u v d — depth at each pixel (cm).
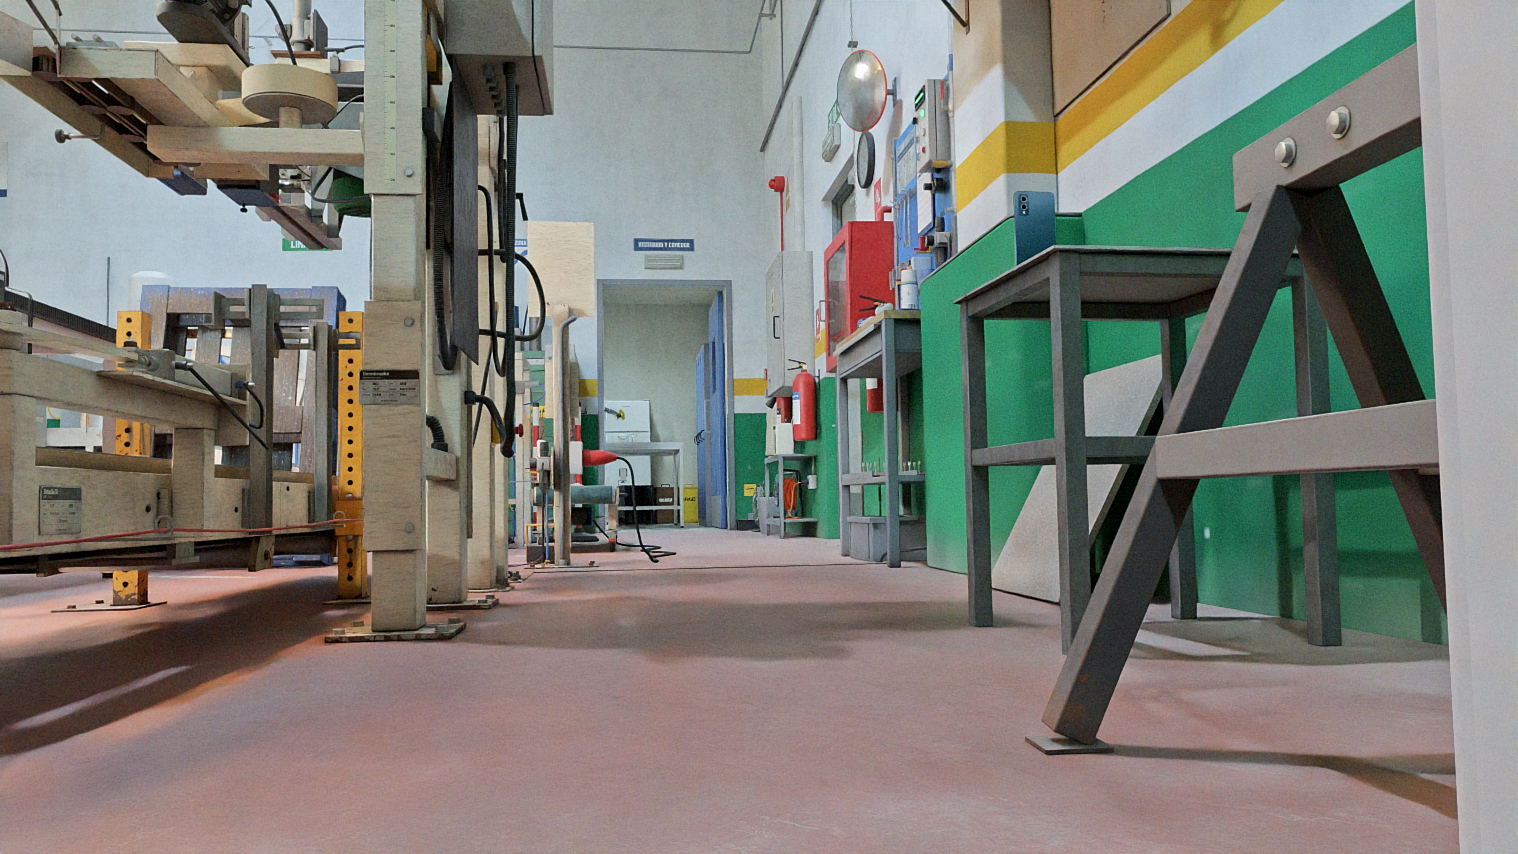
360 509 282.9
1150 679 141.0
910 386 476.2
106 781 97.3
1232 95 223.0
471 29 227.9
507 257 232.3
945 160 396.4
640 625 214.7
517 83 243.7
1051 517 264.8
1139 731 110.1
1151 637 182.6
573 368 434.2
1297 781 90.0
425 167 216.3
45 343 134.9
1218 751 101.0
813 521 706.5
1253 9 215.2
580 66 943.8
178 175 261.3
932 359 369.8
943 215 387.6
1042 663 156.3
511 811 85.4
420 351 203.5
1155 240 255.8
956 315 342.6
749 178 956.6
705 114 955.0
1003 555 283.3
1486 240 23.7
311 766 101.6
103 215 888.3
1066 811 82.6
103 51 190.3
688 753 104.1
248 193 269.0
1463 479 24.4
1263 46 212.0
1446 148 24.8
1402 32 174.3
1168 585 251.5
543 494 418.4
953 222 391.6
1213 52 229.9
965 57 343.7
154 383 155.6
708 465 1073.8
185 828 82.4
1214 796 86.0
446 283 260.0
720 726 116.4
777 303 725.5
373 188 204.1
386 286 204.2
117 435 277.2
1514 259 23.0
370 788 93.2
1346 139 93.3
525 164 933.1
